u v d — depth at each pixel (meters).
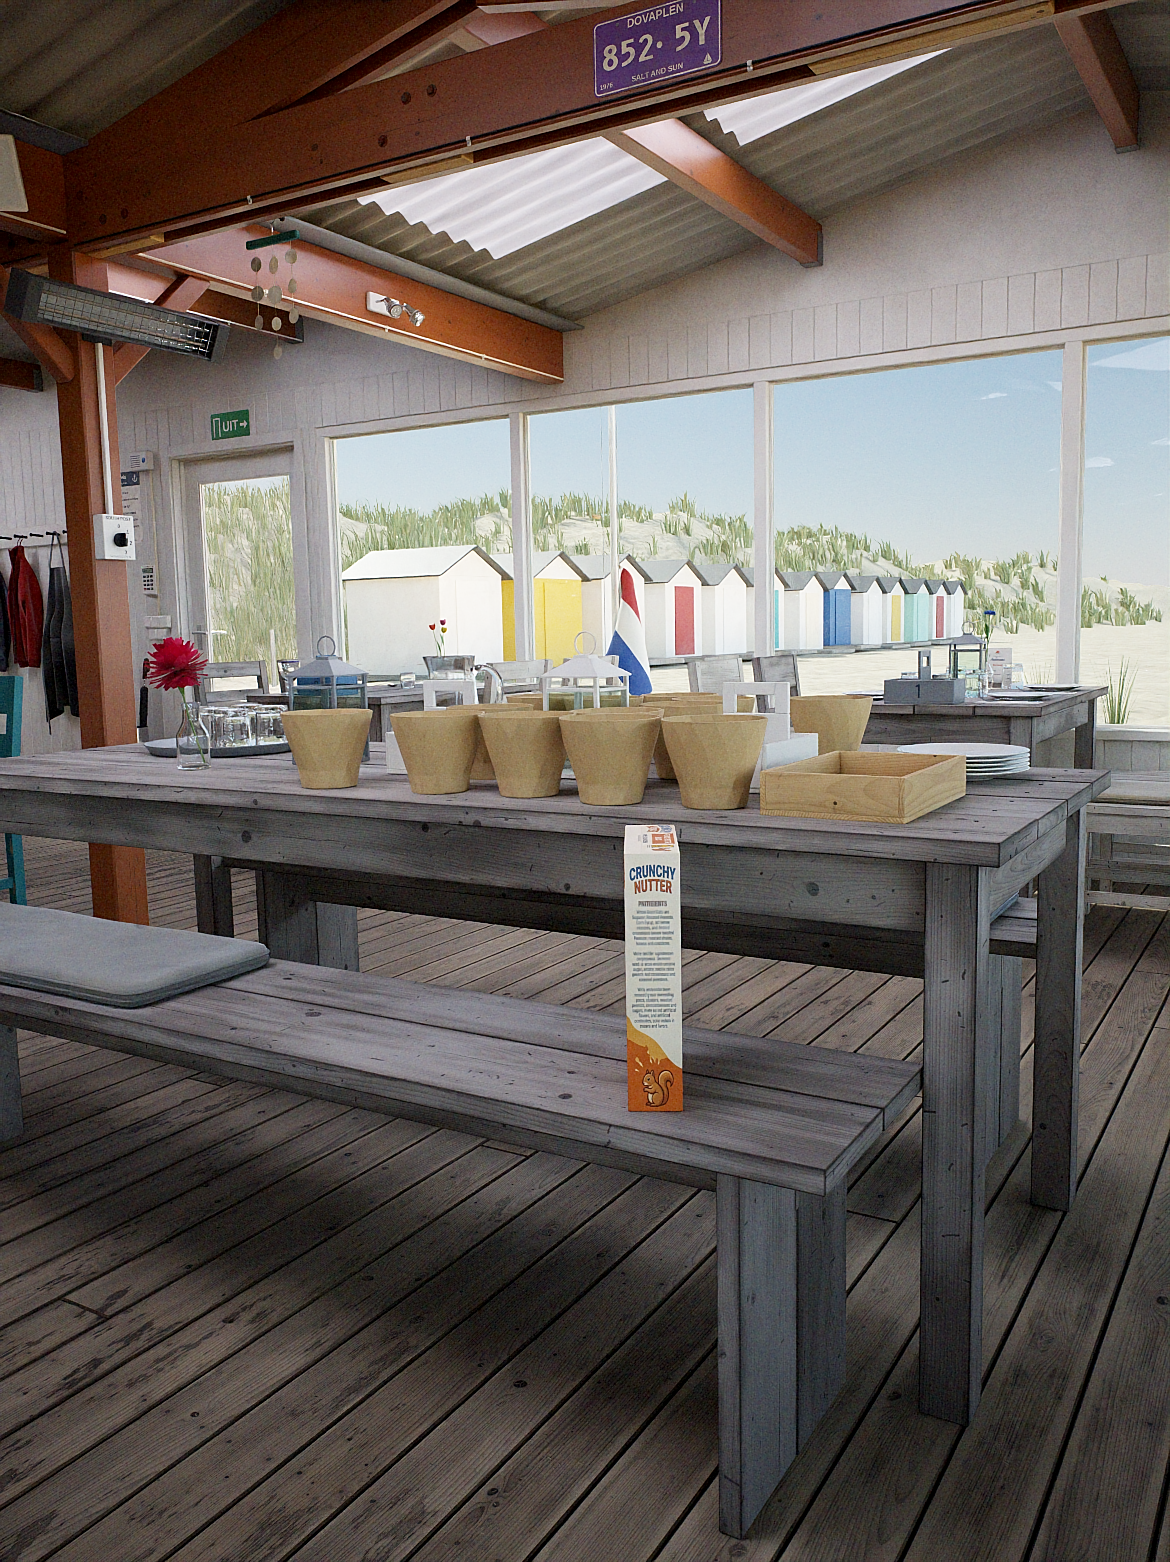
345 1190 2.304
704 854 1.714
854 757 1.931
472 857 1.920
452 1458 1.553
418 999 1.914
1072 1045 2.125
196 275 3.989
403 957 3.944
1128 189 4.559
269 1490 1.502
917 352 5.023
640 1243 2.092
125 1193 2.311
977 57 4.066
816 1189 1.294
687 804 1.778
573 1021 1.792
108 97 3.382
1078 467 4.767
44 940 2.180
